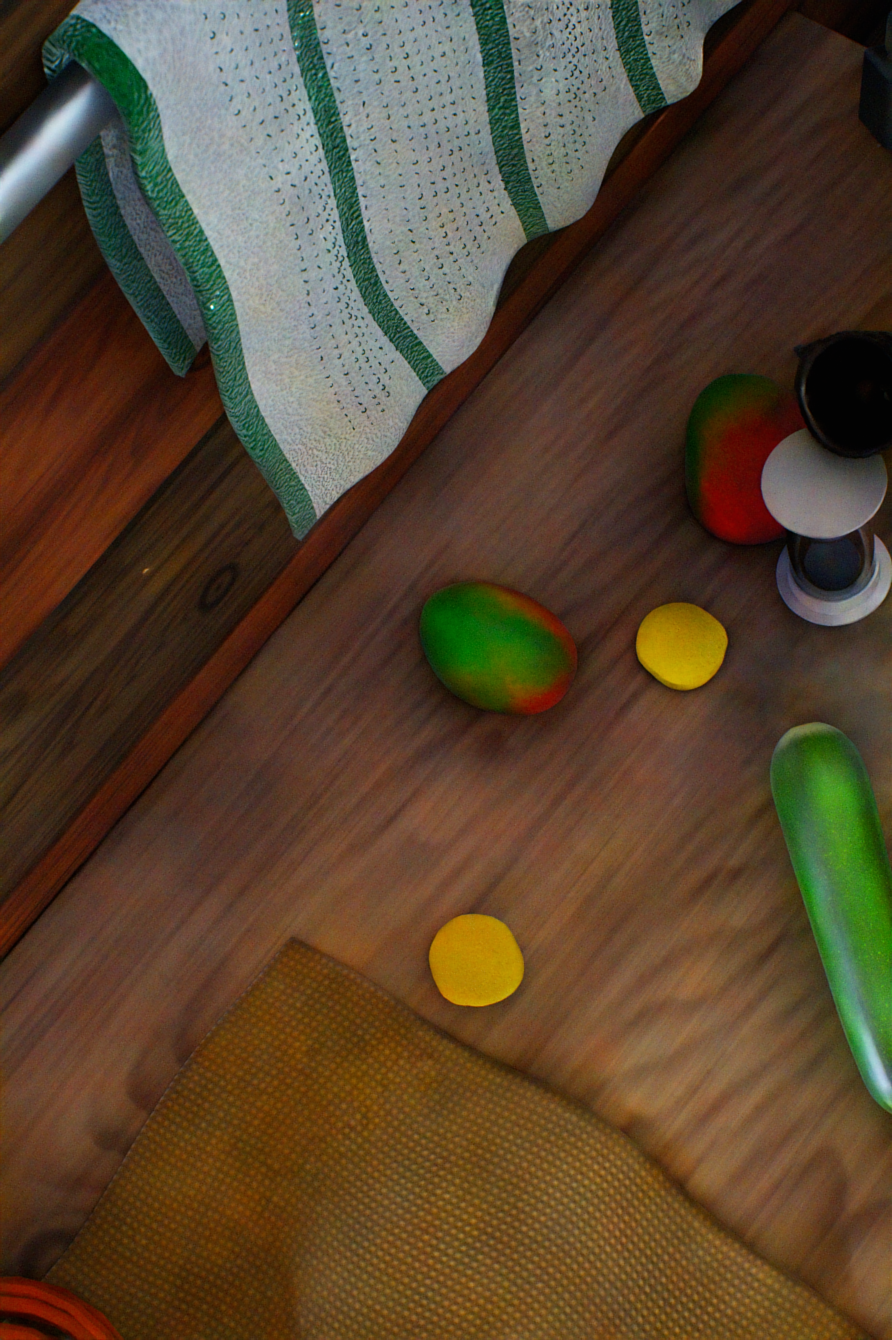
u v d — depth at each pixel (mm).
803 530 1144
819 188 1348
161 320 935
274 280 886
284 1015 1212
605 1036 1181
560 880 1216
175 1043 1218
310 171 872
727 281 1335
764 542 1242
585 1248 1141
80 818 1239
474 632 1186
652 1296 1129
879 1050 1117
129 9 763
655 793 1226
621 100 1056
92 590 1123
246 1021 1214
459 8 905
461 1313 1141
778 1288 1117
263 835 1254
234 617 1254
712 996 1180
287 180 852
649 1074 1170
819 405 1148
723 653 1244
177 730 1273
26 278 951
